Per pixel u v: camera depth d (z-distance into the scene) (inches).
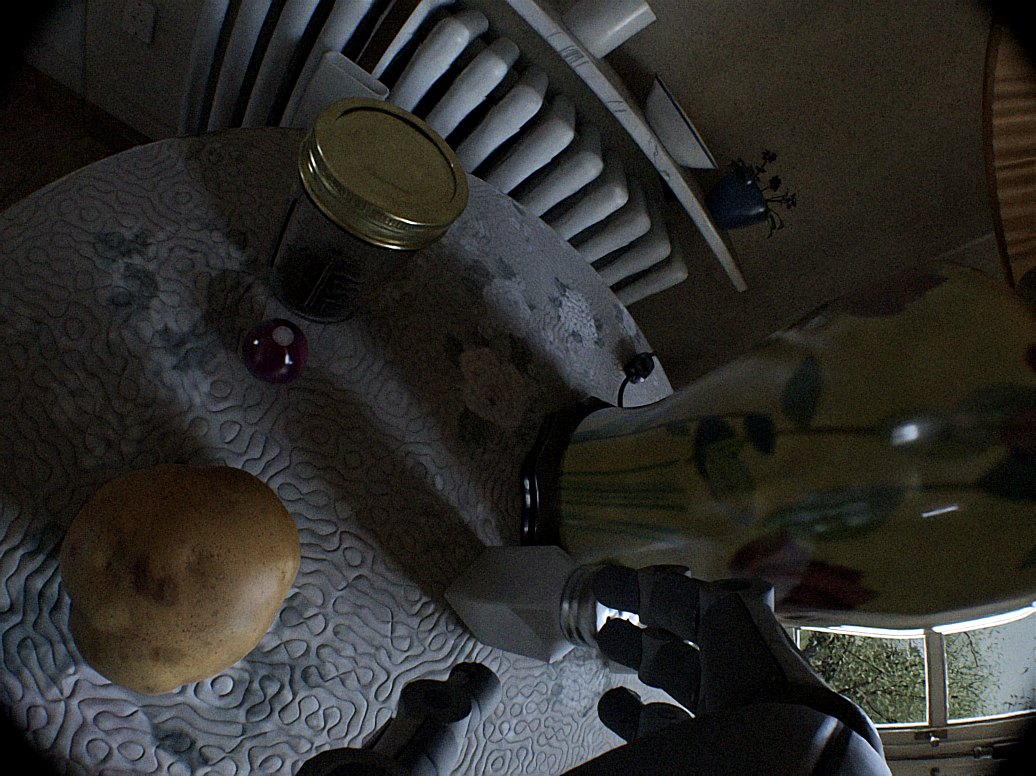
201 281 5.85
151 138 21.94
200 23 10.81
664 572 3.67
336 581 6.21
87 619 2.15
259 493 4.26
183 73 17.62
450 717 2.72
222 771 3.45
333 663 5.56
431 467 8.54
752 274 29.73
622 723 3.44
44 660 2.35
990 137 5.83
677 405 8.63
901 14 10.05
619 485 8.67
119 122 19.64
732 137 20.31
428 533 7.94
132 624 2.31
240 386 6.03
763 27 13.93
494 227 13.14
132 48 14.77
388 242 5.21
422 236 5.41
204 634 2.80
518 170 18.66
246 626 3.25
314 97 13.98
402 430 8.30
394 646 6.48
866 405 4.57
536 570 6.82
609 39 13.52
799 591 5.33
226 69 13.26
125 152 4.87
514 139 20.15
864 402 4.61
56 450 3.43
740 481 6.22
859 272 26.35
